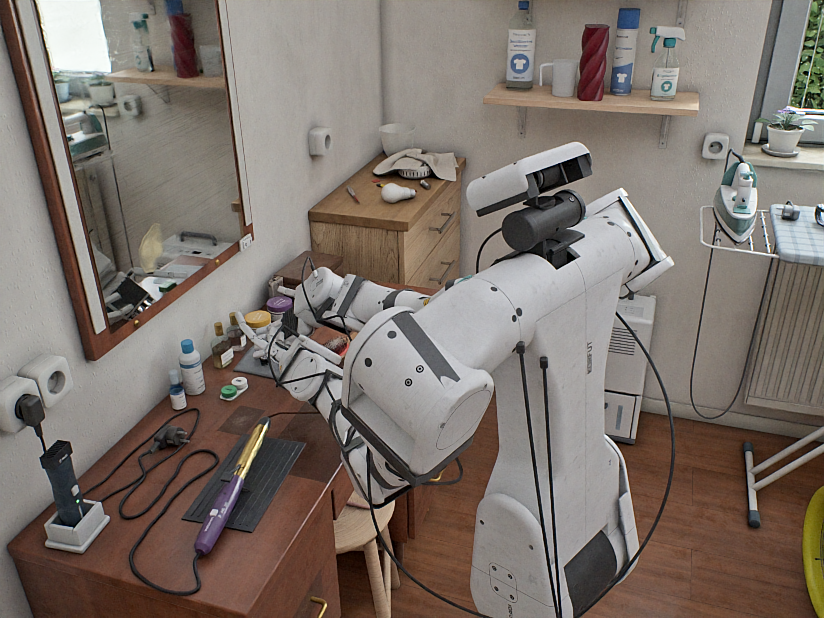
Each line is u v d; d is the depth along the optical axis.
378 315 0.814
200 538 1.201
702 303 2.384
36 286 1.227
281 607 1.243
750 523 2.260
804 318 2.367
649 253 1.055
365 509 1.723
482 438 2.665
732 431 2.674
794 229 2.015
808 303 2.343
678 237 2.465
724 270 2.464
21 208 1.176
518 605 1.032
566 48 2.316
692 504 2.356
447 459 0.844
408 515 2.005
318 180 2.186
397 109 2.581
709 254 2.457
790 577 2.097
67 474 1.190
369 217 2.091
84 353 1.356
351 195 2.251
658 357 2.680
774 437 2.640
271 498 1.320
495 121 2.490
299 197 2.085
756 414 2.655
